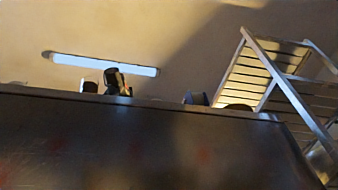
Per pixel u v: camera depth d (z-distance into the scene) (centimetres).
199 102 101.1
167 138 80.6
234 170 78.0
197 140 83.4
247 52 154.9
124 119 82.1
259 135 93.6
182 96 367.6
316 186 82.0
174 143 79.8
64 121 75.4
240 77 166.1
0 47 287.8
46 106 78.0
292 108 130.4
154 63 326.9
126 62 320.5
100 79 331.0
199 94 103.1
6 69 305.1
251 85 171.6
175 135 82.5
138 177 67.7
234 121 96.0
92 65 306.9
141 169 69.7
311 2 254.1
